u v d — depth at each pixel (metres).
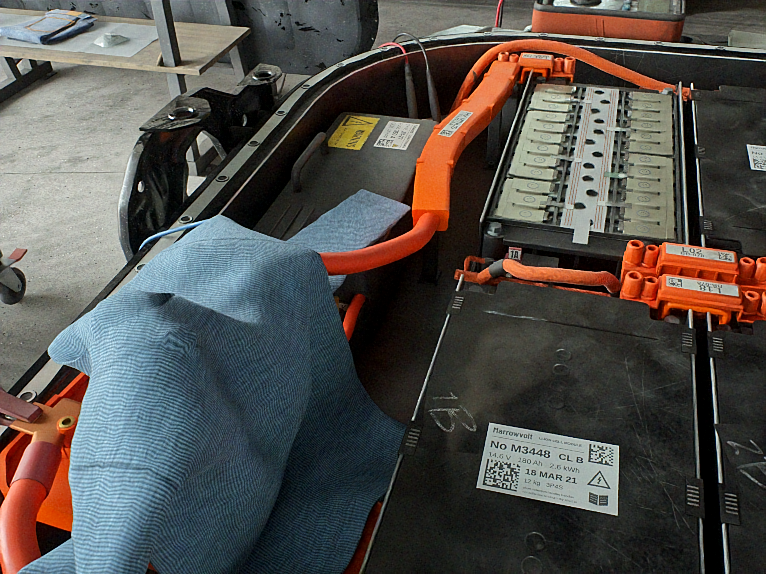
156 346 0.384
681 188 0.702
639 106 0.838
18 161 2.612
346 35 2.531
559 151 0.758
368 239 0.665
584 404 0.479
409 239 0.622
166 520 0.403
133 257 0.623
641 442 0.454
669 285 0.560
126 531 0.341
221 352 0.444
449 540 0.405
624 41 0.957
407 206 0.709
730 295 0.549
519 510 0.419
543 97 0.863
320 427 0.589
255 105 0.878
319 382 0.580
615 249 0.637
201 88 0.734
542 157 0.752
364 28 2.519
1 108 2.961
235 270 0.508
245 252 0.522
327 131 0.841
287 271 0.519
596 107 0.840
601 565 0.391
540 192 0.697
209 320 0.432
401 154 0.795
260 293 0.498
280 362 0.477
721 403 0.477
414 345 0.691
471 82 0.964
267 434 0.494
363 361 0.676
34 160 2.615
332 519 0.526
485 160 0.953
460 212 0.867
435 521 0.414
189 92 0.723
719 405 0.476
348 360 0.598
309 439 0.579
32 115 2.903
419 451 0.453
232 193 0.692
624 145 0.778
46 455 0.399
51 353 0.433
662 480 0.432
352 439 0.598
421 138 0.822
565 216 0.668
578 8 0.984
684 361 0.508
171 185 0.726
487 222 0.674
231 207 0.680
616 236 0.645
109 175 2.518
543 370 0.504
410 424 0.469
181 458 0.360
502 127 0.971
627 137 0.782
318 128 0.865
